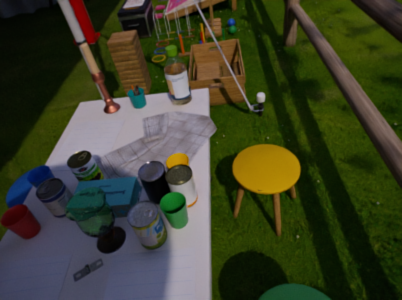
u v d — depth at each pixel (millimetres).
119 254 742
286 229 1310
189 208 815
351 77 1469
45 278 725
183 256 712
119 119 1192
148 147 1013
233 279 1184
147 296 656
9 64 3241
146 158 990
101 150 1060
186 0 3571
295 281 1144
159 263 708
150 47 3042
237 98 2059
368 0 1152
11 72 3072
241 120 1932
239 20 3178
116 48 2083
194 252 715
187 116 1135
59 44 3491
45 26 4076
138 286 675
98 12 4202
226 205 1450
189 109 1173
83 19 1579
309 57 2379
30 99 2577
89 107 1295
